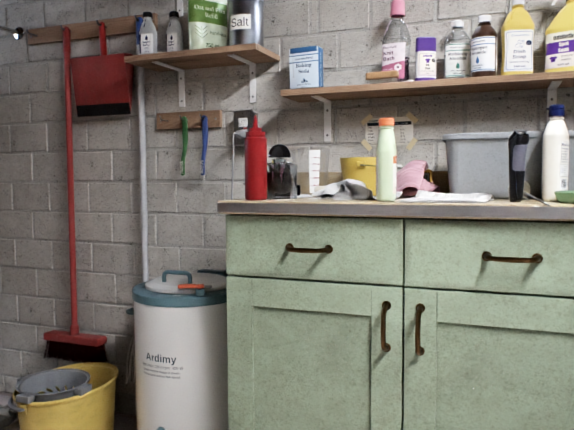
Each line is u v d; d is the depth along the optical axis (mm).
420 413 1228
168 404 1582
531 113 1588
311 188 1681
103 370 1993
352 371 1287
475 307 1171
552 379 1133
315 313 1311
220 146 1960
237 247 1365
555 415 1135
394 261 1226
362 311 1261
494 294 1155
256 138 1341
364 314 1260
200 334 1574
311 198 1397
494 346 1170
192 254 2028
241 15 1720
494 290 1154
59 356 2195
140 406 1647
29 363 2353
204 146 1928
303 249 1254
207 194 1989
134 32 2039
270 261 1335
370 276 1248
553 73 1408
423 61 1547
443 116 1677
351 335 1282
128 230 2122
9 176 2324
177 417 1581
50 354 2202
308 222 1294
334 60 1786
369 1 1738
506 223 1137
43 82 2223
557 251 1106
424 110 1696
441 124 1681
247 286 1362
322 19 1792
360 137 1772
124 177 2115
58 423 1684
